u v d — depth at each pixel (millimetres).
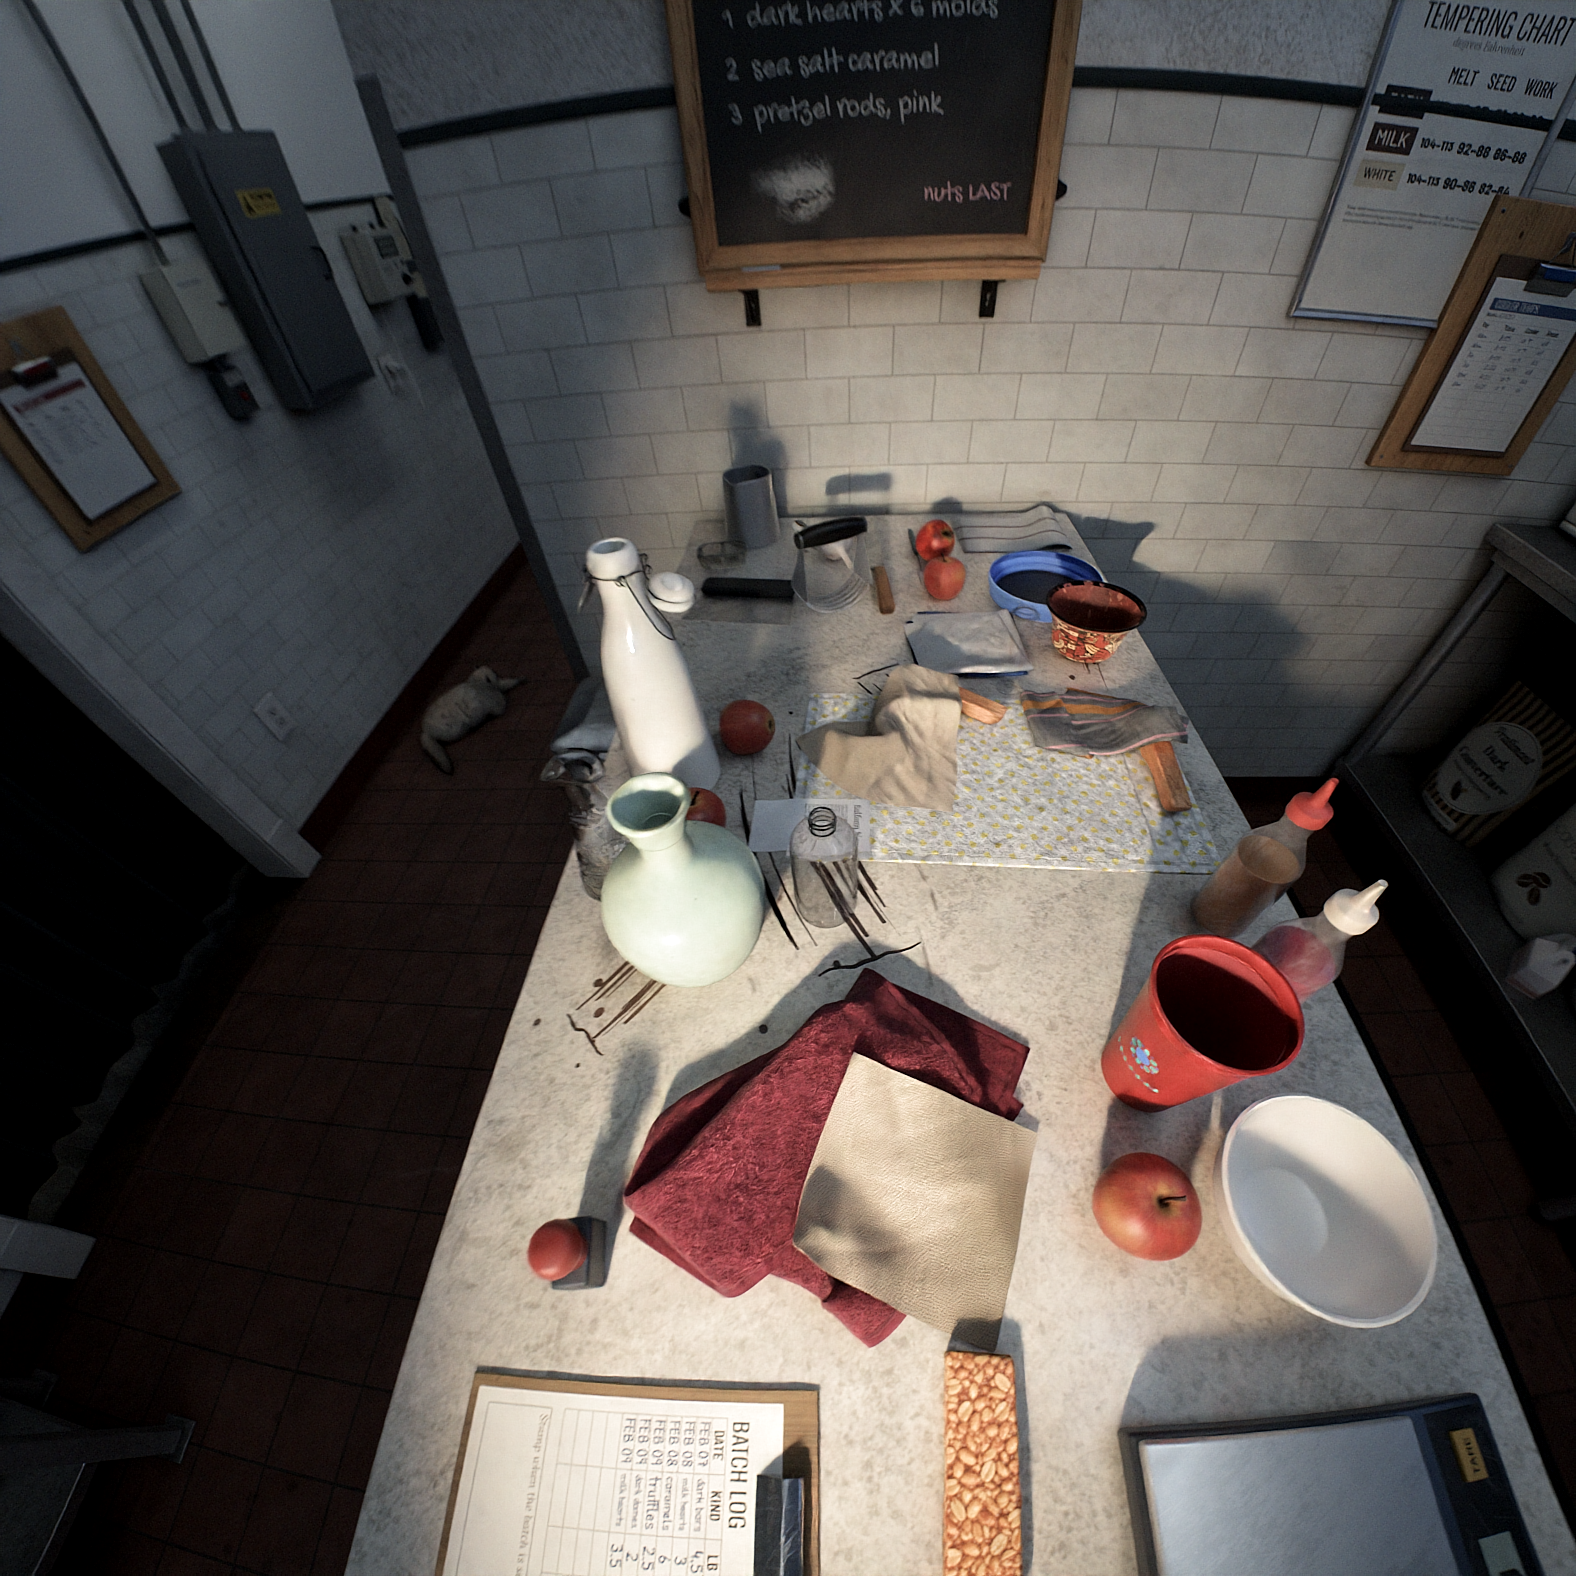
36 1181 1145
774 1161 411
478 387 1033
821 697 795
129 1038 1386
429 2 656
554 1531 301
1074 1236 396
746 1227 385
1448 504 1097
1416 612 1283
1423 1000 1345
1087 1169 424
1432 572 1208
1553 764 1173
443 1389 350
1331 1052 464
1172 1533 269
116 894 1392
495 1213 421
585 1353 365
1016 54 694
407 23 671
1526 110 655
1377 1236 358
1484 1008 1316
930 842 627
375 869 1782
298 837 1740
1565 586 977
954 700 722
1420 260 812
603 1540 299
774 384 1026
